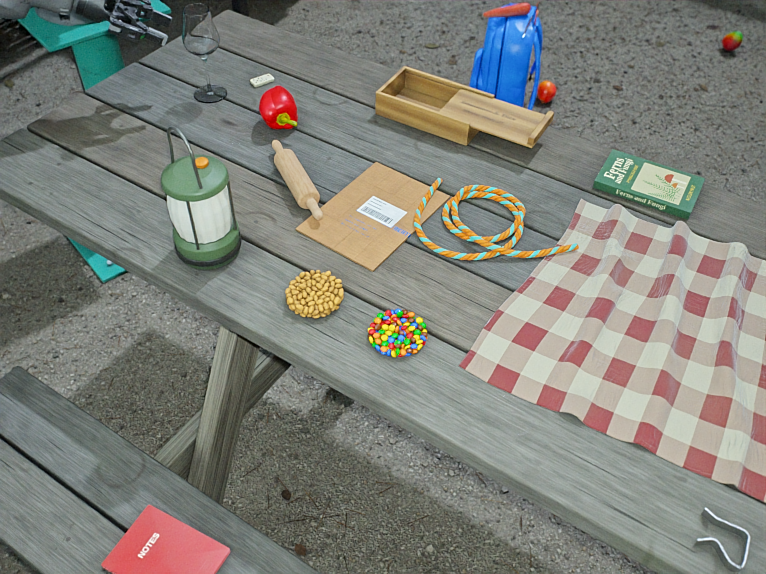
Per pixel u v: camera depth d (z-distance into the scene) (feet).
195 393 6.443
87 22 6.165
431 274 4.046
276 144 4.660
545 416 3.438
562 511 3.180
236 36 5.750
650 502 3.154
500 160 4.745
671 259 4.053
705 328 3.813
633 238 4.264
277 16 11.035
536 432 3.378
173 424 6.227
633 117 9.411
